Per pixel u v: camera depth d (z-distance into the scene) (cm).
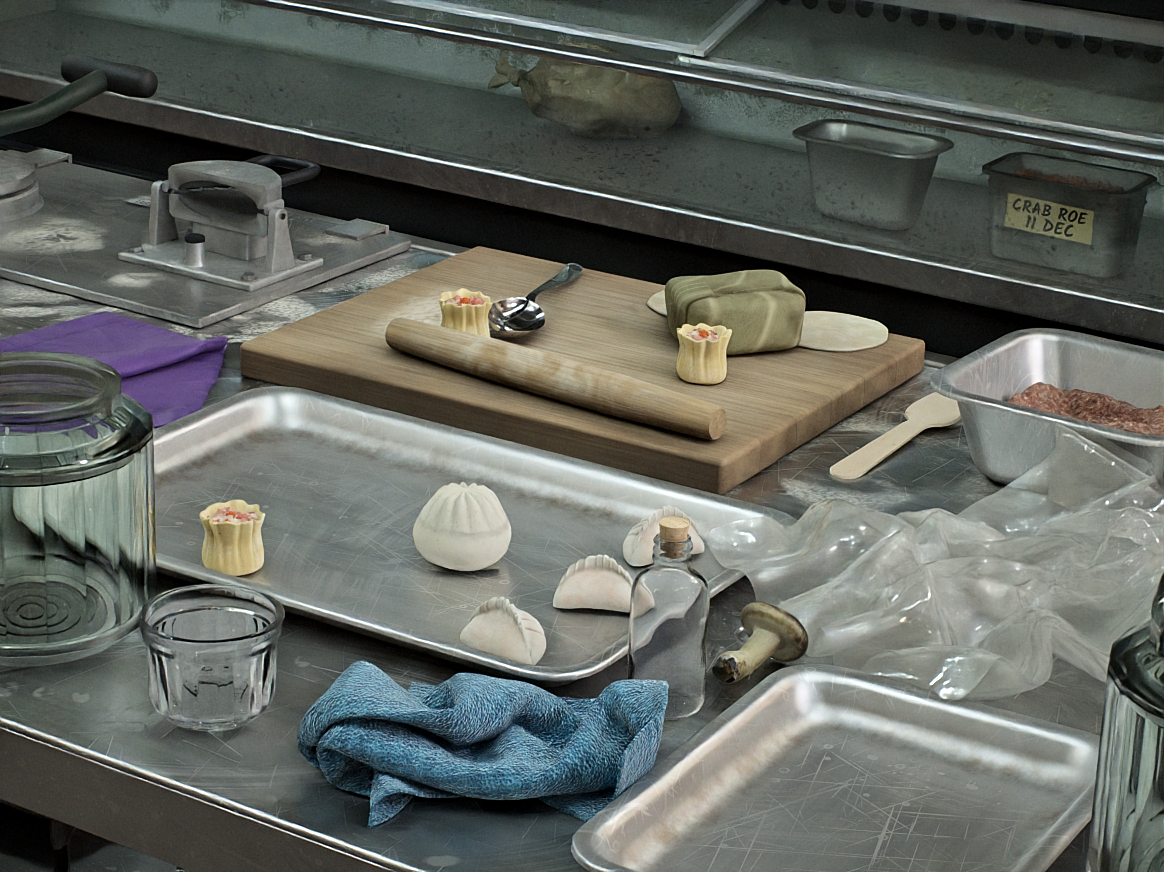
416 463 172.4
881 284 307.1
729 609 153.8
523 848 127.9
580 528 163.8
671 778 130.6
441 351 181.4
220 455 172.8
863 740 139.2
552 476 168.3
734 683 145.0
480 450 170.9
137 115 360.2
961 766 136.9
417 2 334.0
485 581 156.1
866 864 127.4
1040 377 180.5
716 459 168.9
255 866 131.4
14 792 139.4
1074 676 147.2
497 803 131.9
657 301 196.9
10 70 370.7
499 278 201.5
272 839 130.2
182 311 197.0
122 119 361.8
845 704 140.9
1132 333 292.0
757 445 172.0
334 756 132.2
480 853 127.3
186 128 356.2
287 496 167.0
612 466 172.8
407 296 196.8
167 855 134.5
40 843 204.0
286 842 129.8
